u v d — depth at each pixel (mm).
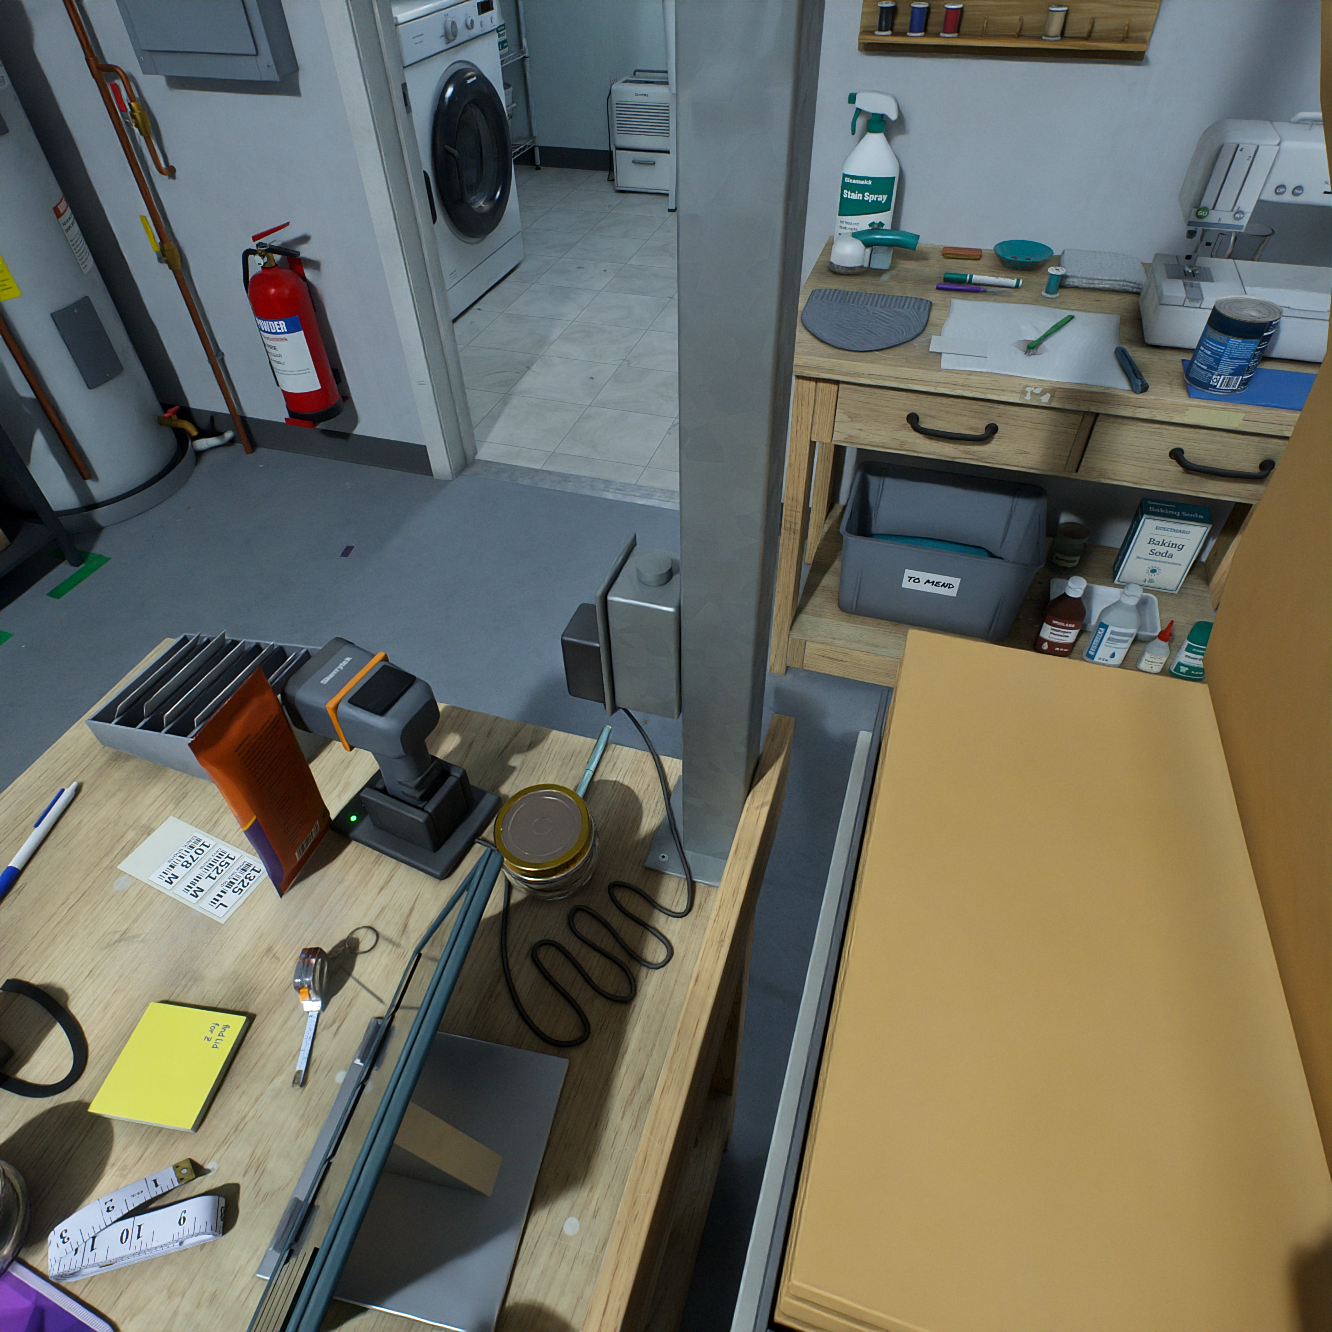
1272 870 386
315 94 1958
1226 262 1434
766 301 395
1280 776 370
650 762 800
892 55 1582
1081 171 1612
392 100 1992
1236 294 1343
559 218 4244
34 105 2199
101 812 774
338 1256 378
